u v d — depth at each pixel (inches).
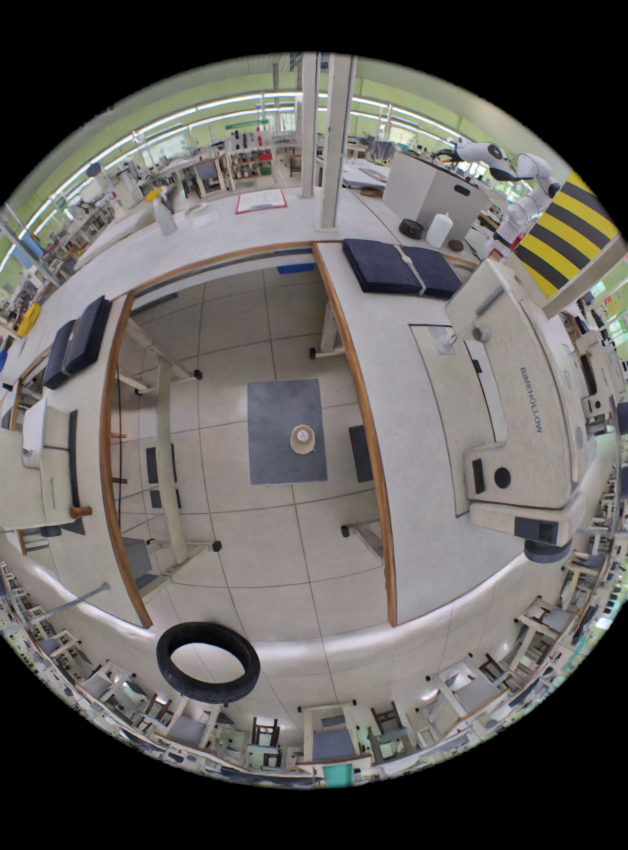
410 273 18.09
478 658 25.35
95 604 10.68
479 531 13.80
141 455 43.90
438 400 16.35
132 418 45.85
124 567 13.18
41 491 9.07
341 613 36.47
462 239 22.38
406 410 16.13
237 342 50.04
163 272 19.94
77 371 16.95
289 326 51.00
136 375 48.44
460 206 15.29
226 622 35.21
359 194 25.75
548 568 32.57
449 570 13.12
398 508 14.54
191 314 52.37
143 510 41.01
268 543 40.52
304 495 42.82
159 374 33.27
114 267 21.61
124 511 40.59
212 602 36.52
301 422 27.90
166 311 53.03
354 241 18.51
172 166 56.15
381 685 27.65
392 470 15.15
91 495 14.08
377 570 39.00
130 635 29.66
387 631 34.48
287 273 55.17
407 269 18.20
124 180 16.89
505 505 10.06
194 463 43.87
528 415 8.07
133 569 17.57
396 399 16.31
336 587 38.21
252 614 36.19
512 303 7.25
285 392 28.73
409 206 19.86
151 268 20.39
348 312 18.03
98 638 25.01
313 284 54.39
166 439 33.45
